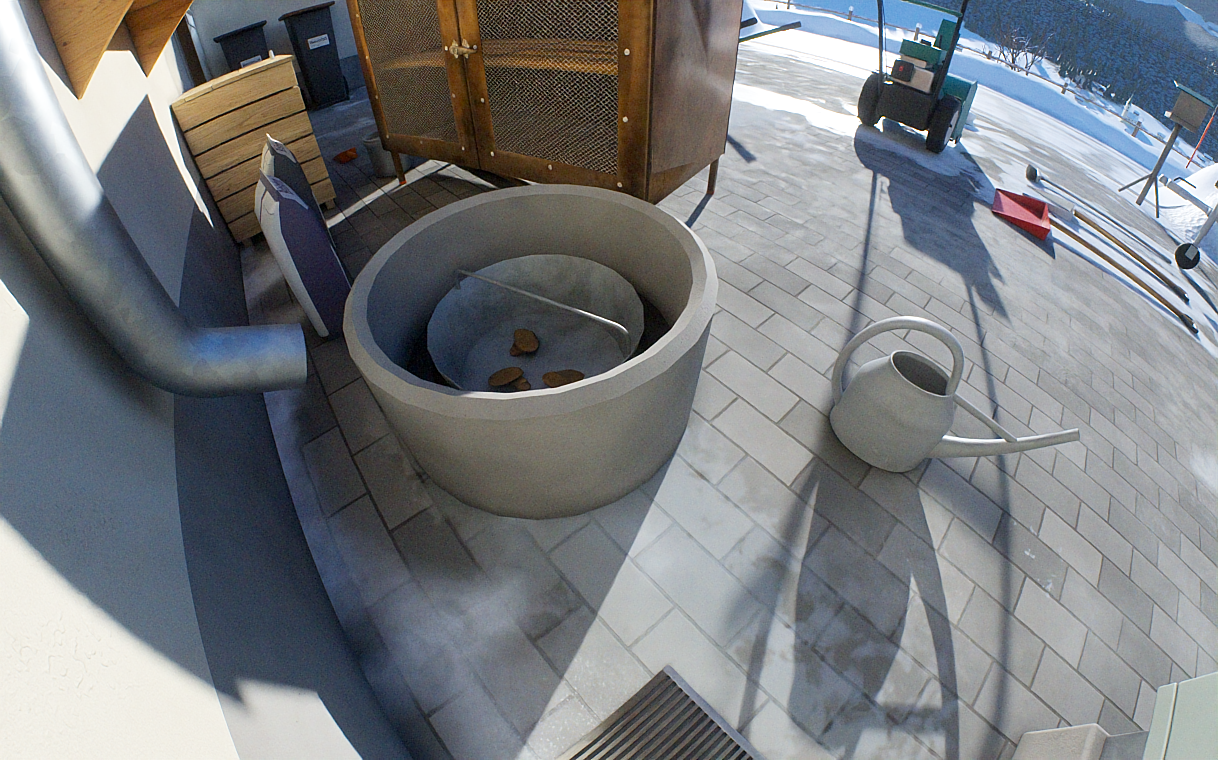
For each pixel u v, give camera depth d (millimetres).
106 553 202
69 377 241
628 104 901
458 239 880
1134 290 1214
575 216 910
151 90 764
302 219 808
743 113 2355
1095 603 476
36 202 184
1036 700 400
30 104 150
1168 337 991
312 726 315
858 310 1067
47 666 100
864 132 2263
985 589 554
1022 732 373
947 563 600
